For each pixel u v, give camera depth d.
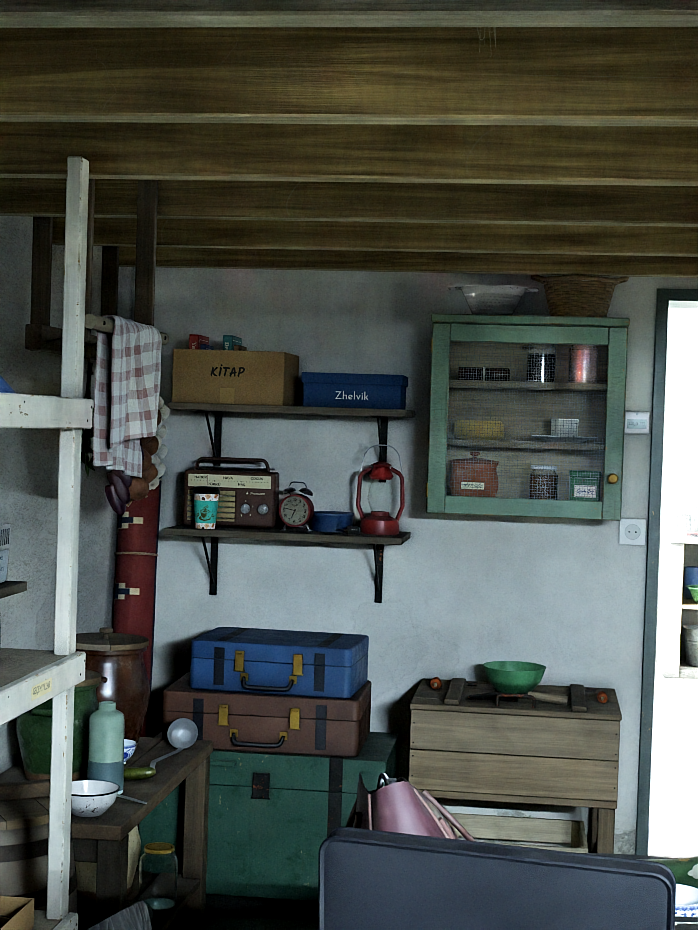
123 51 2.395
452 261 4.649
